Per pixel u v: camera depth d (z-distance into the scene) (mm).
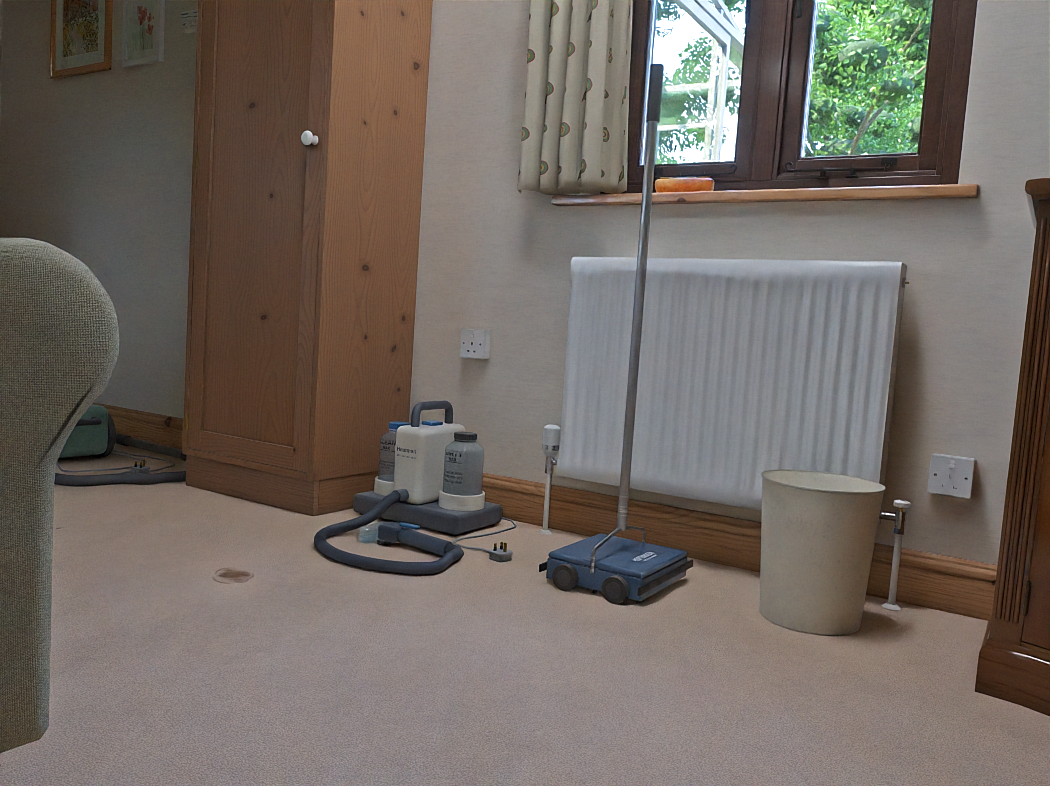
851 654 1580
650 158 1849
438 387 2632
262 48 2404
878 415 1850
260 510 2395
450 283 2594
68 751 1063
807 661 1530
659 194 2187
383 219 2478
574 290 2238
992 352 1830
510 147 2463
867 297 1860
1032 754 1228
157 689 1249
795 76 2196
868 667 1521
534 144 2270
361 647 1457
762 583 1761
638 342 1883
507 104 2464
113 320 862
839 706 1348
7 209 3933
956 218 1858
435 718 1216
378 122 2420
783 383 1958
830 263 1896
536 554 2127
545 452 2326
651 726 1236
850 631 1688
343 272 2363
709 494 2059
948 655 1609
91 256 3590
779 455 1967
